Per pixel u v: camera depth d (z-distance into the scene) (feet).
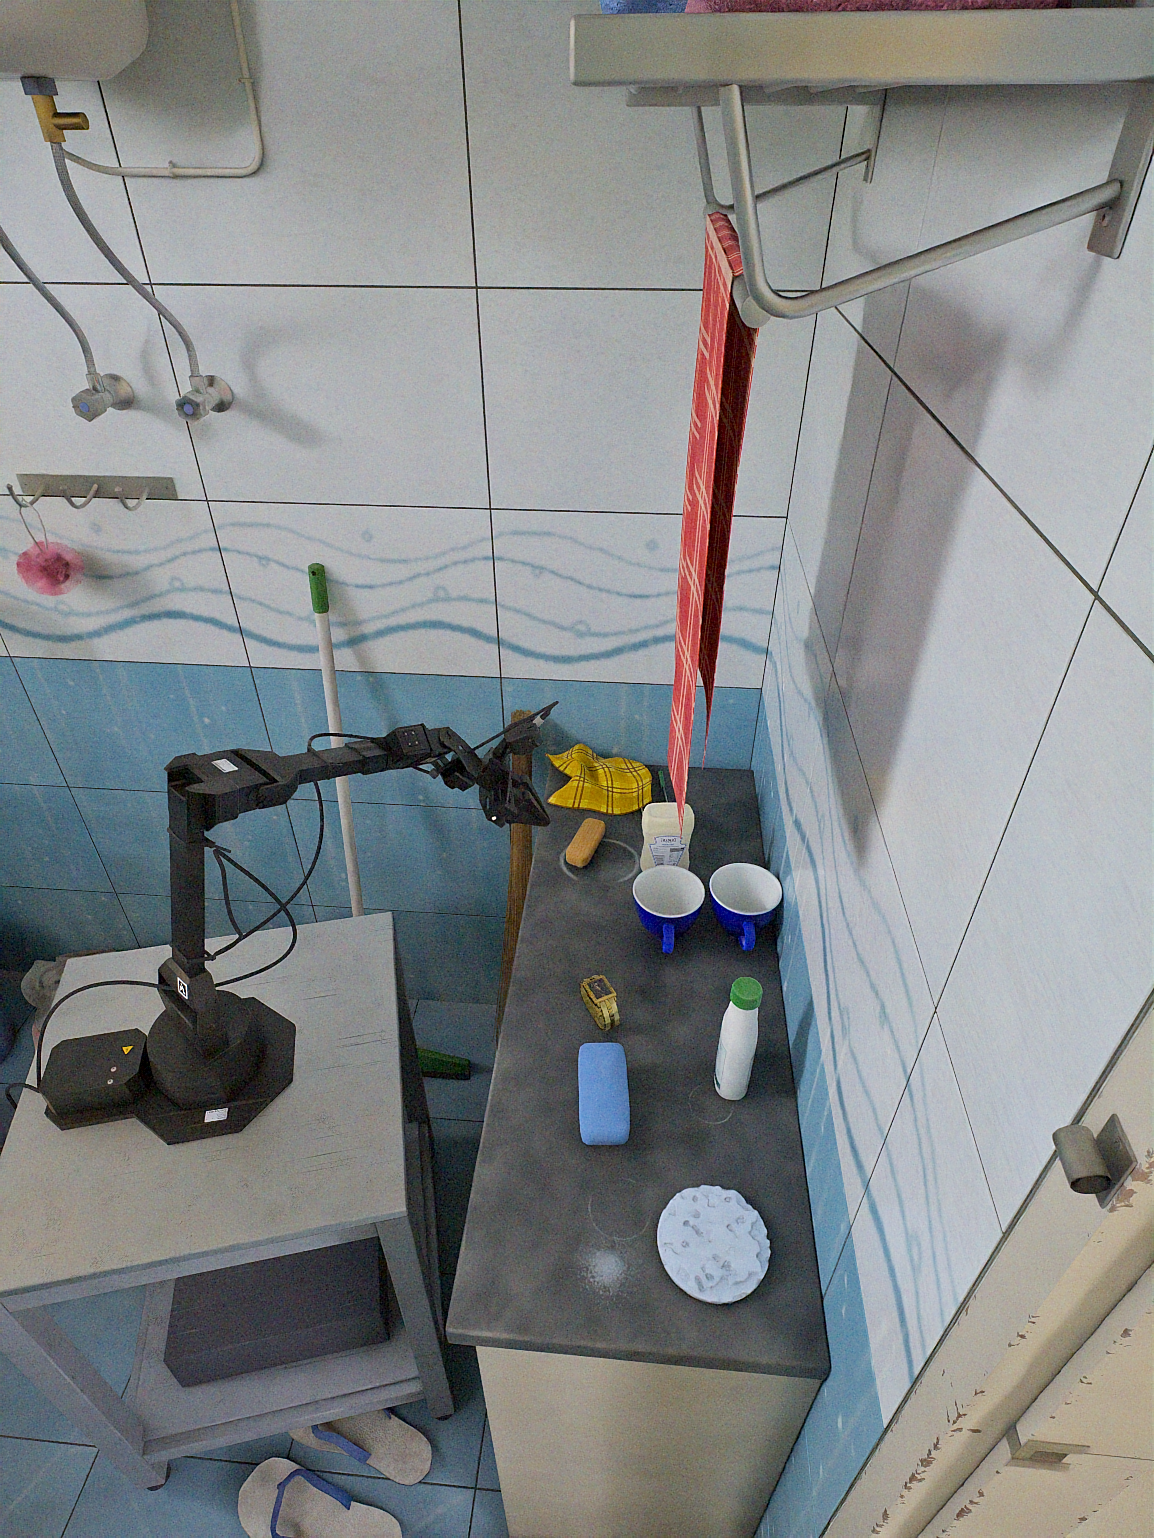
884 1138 2.210
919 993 1.995
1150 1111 1.123
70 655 5.111
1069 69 1.184
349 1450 4.366
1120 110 1.301
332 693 4.894
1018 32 1.166
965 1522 1.939
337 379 4.049
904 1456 1.973
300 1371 4.327
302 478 4.348
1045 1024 1.391
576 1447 3.255
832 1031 2.808
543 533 4.410
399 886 6.030
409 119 3.436
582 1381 2.859
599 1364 2.761
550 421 4.078
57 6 2.620
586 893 4.203
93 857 6.124
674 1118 3.252
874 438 2.651
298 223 3.684
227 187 3.628
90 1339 4.879
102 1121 3.530
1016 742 1.550
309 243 3.725
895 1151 2.111
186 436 4.272
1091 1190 1.194
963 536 1.861
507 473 4.243
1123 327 1.262
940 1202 1.802
